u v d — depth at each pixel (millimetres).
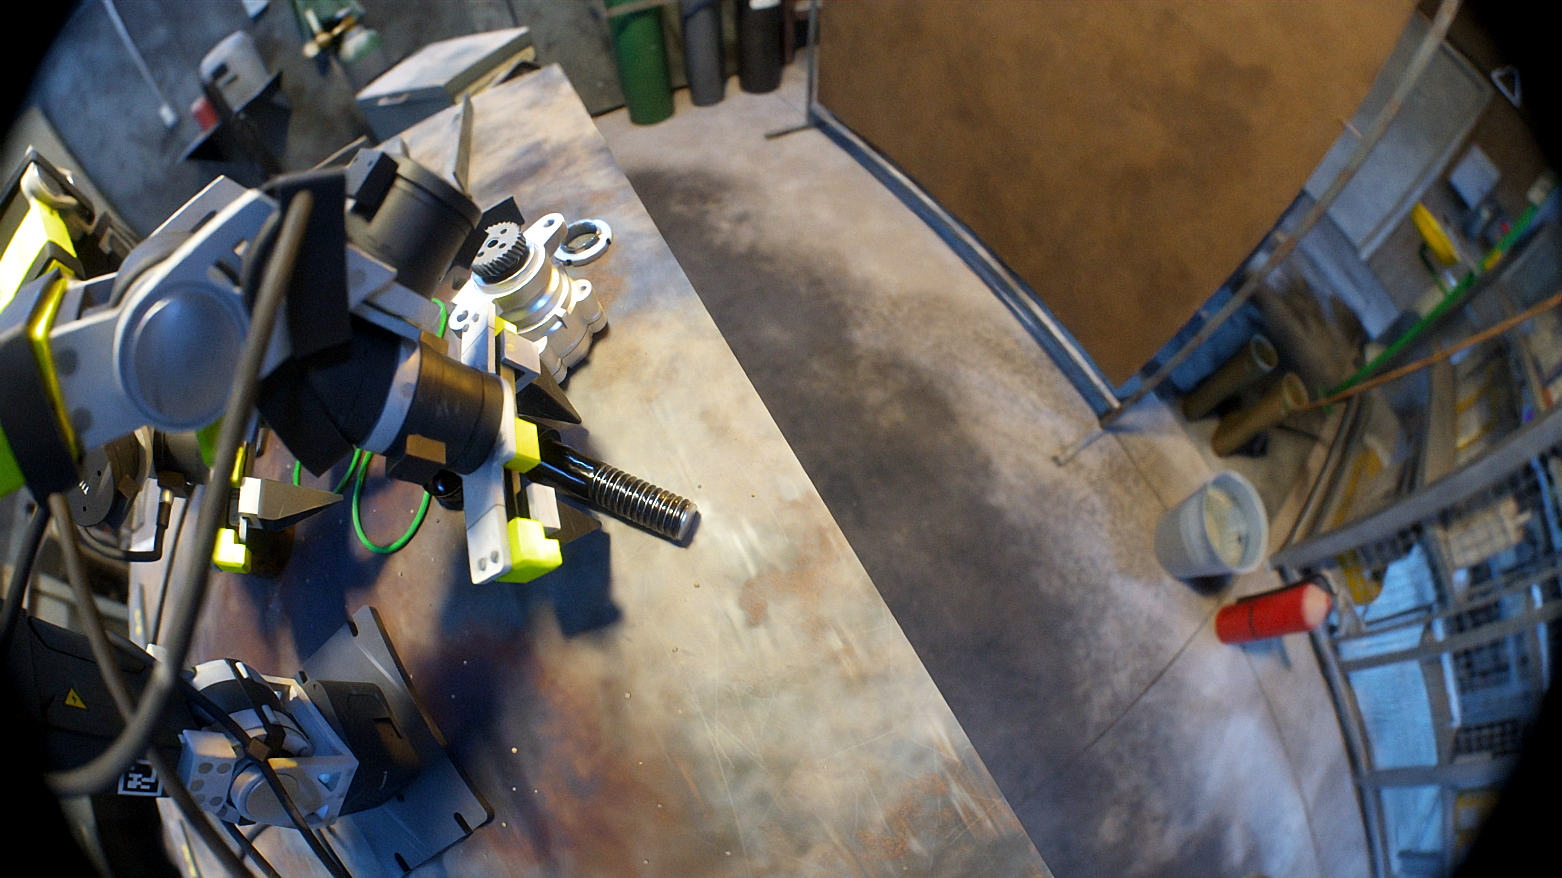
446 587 281
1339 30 240
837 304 1500
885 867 205
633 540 301
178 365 65
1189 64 556
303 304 100
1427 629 476
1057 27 762
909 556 1149
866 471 1252
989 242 1392
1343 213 2026
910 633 1063
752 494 314
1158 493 1200
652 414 342
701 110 2090
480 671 257
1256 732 817
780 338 1441
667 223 1686
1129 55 663
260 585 265
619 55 1694
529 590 284
